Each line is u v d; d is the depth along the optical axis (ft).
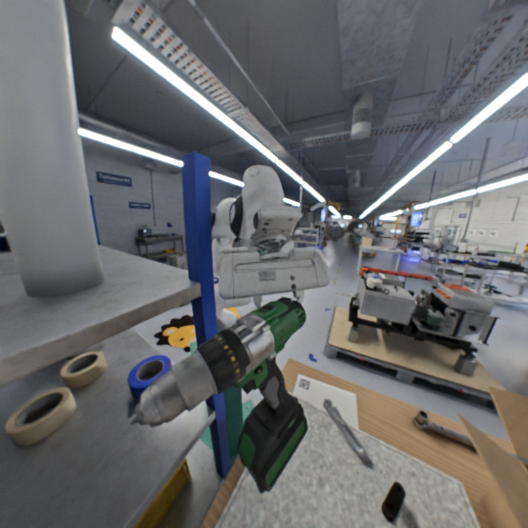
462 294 4.093
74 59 7.828
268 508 0.885
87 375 1.444
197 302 1.098
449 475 1.003
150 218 18.074
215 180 26.143
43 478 0.838
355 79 7.083
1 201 0.603
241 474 1.042
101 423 1.155
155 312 0.792
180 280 1.070
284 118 13.727
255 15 6.235
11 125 0.560
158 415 0.365
